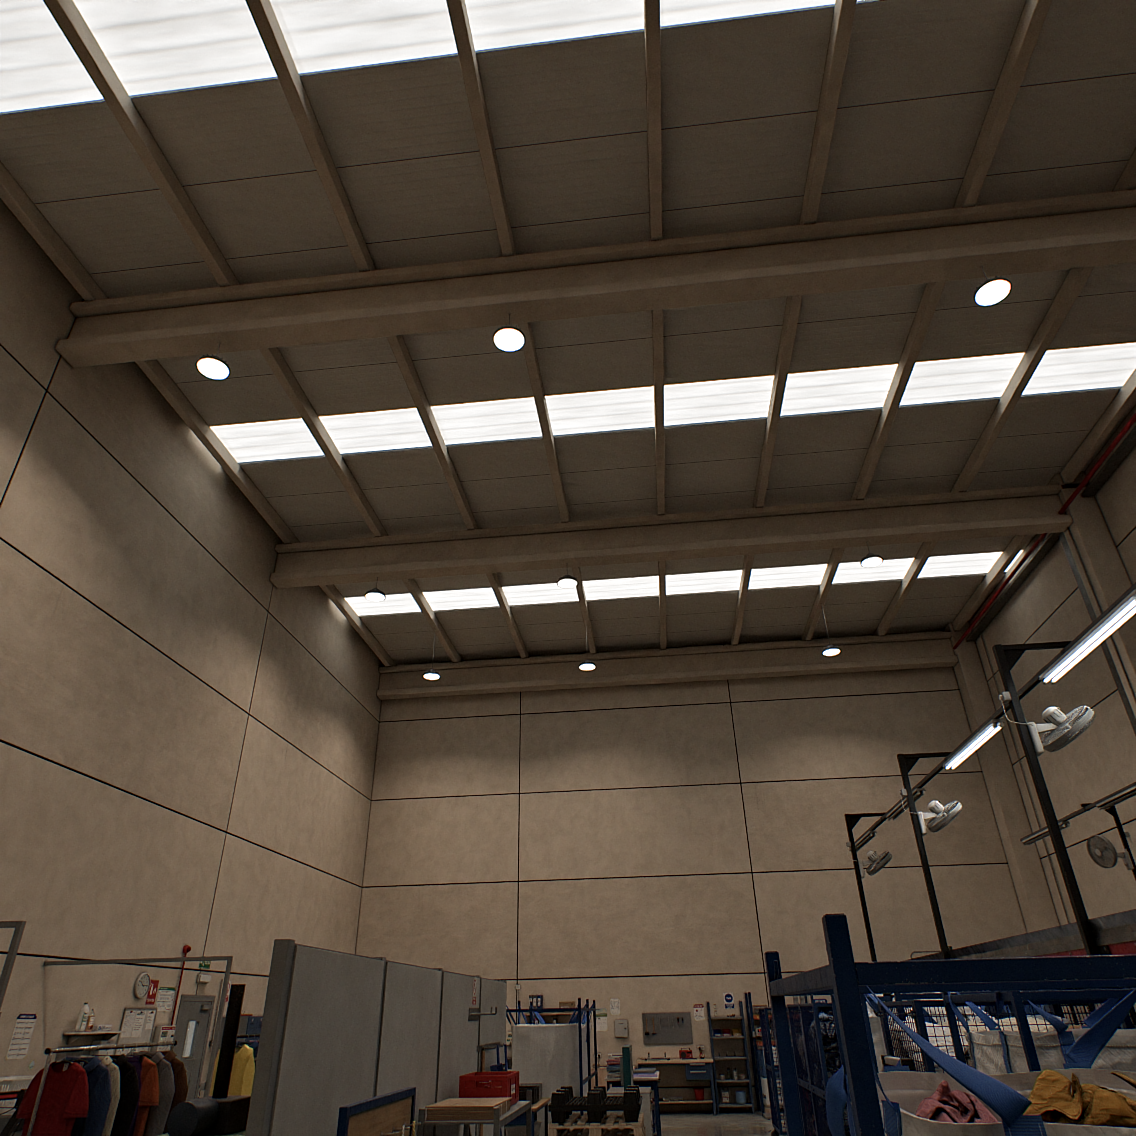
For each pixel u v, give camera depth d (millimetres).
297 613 16001
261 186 8964
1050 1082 1848
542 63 7865
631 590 17806
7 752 8546
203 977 11753
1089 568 13242
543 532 14834
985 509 14063
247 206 9181
